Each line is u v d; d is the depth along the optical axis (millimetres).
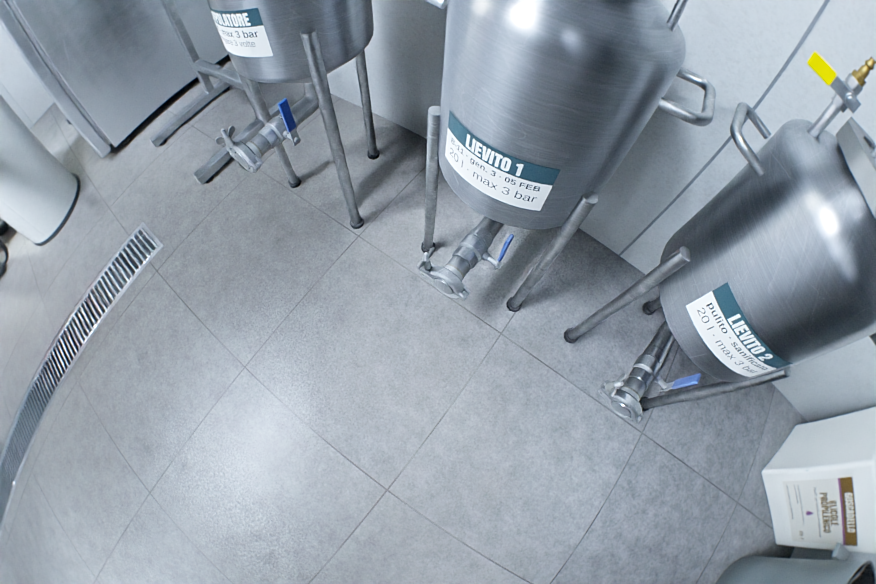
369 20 455
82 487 588
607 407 691
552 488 634
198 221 858
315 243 829
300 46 407
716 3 265
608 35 211
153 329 748
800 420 640
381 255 817
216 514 604
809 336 222
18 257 837
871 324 147
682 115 252
